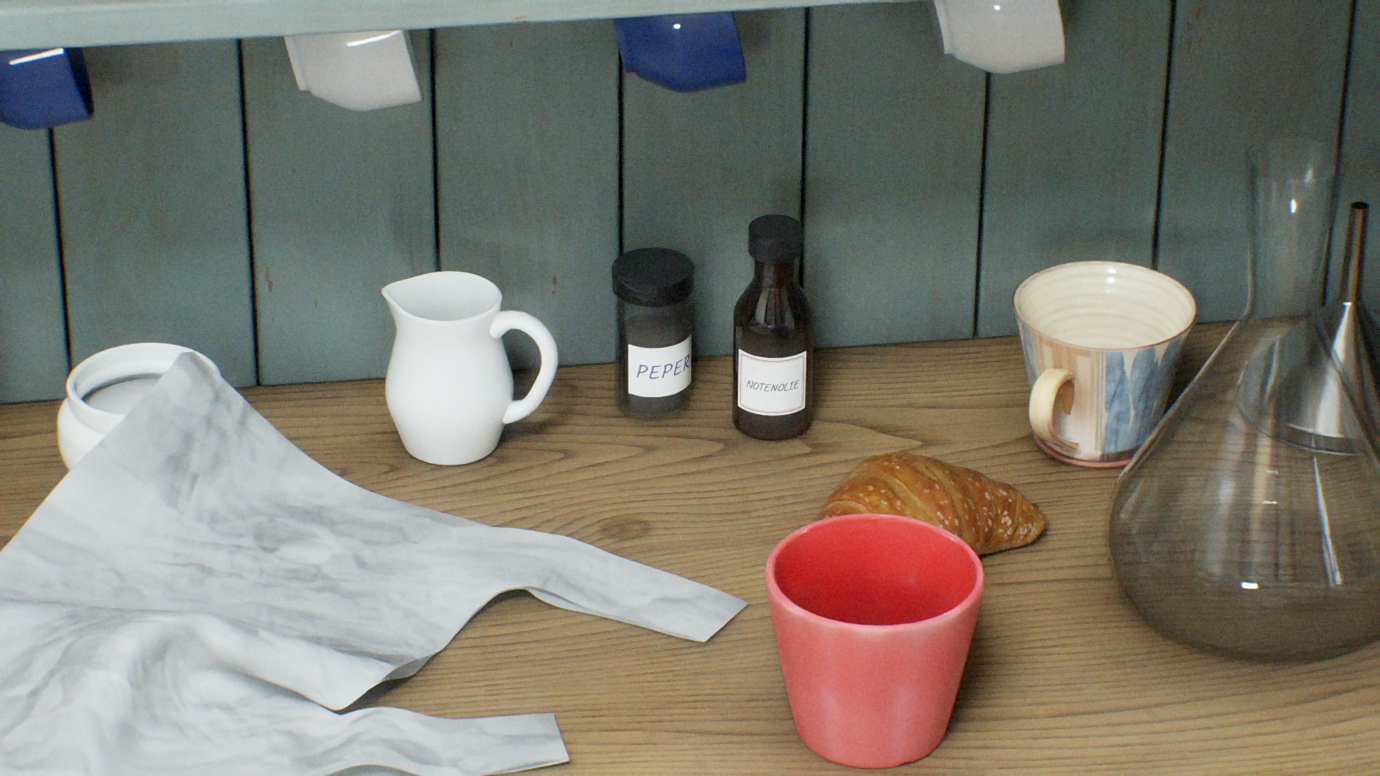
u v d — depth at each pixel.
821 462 2.308
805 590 2.075
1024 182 2.381
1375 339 2.329
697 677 2.120
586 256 2.362
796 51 2.316
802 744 2.069
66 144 2.277
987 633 2.158
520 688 2.110
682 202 2.354
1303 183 2.410
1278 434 2.332
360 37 2.163
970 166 2.370
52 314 2.329
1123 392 2.268
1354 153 2.405
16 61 2.140
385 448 2.317
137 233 2.311
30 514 2.253
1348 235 2.312
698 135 2.333
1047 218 2.396
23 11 1.928
